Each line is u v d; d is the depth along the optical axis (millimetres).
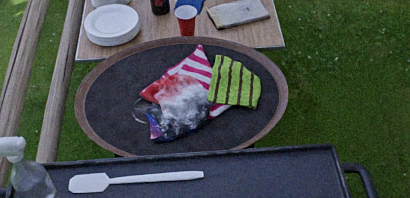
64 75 2215
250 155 1246
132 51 1669
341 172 1182
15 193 1195
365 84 2616
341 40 2864
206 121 1438
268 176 1204
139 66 1623
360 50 2800
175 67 1602
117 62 1640
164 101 1467
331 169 1212
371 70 2668
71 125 2473
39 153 1925
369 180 1167
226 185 1191
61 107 2101
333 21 2985
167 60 1638
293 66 2729
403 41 2839
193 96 1460
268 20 1834
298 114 2490
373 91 2580
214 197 1169
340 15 2987
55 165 1229
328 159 1233
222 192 1178
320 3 3111
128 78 1587
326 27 2948
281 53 2805
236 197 1167
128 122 1460
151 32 1810
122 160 1231
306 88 2611
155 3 1829
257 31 1793
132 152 1384
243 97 1491
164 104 1463
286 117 2479
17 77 1665
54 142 1967
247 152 1237
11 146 977
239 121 1447
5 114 1549
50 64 2798
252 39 1764
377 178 2216
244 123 1442
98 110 1496
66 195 1187
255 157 1244
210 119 1457
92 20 1789
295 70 2707
